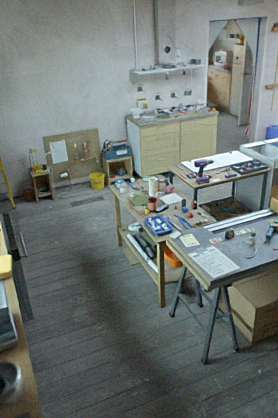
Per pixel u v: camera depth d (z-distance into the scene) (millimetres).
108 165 5405
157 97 5625
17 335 1986
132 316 3321
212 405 2578
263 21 5835
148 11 5027
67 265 3992
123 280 3750
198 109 5640
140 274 3814
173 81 5581
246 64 7300
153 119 5281
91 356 2969
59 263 4028
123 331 3177
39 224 4743
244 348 2976
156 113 5557
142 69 5181
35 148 5205
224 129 7675
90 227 4630
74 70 4975
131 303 3461
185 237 2918
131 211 3459
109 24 4905
